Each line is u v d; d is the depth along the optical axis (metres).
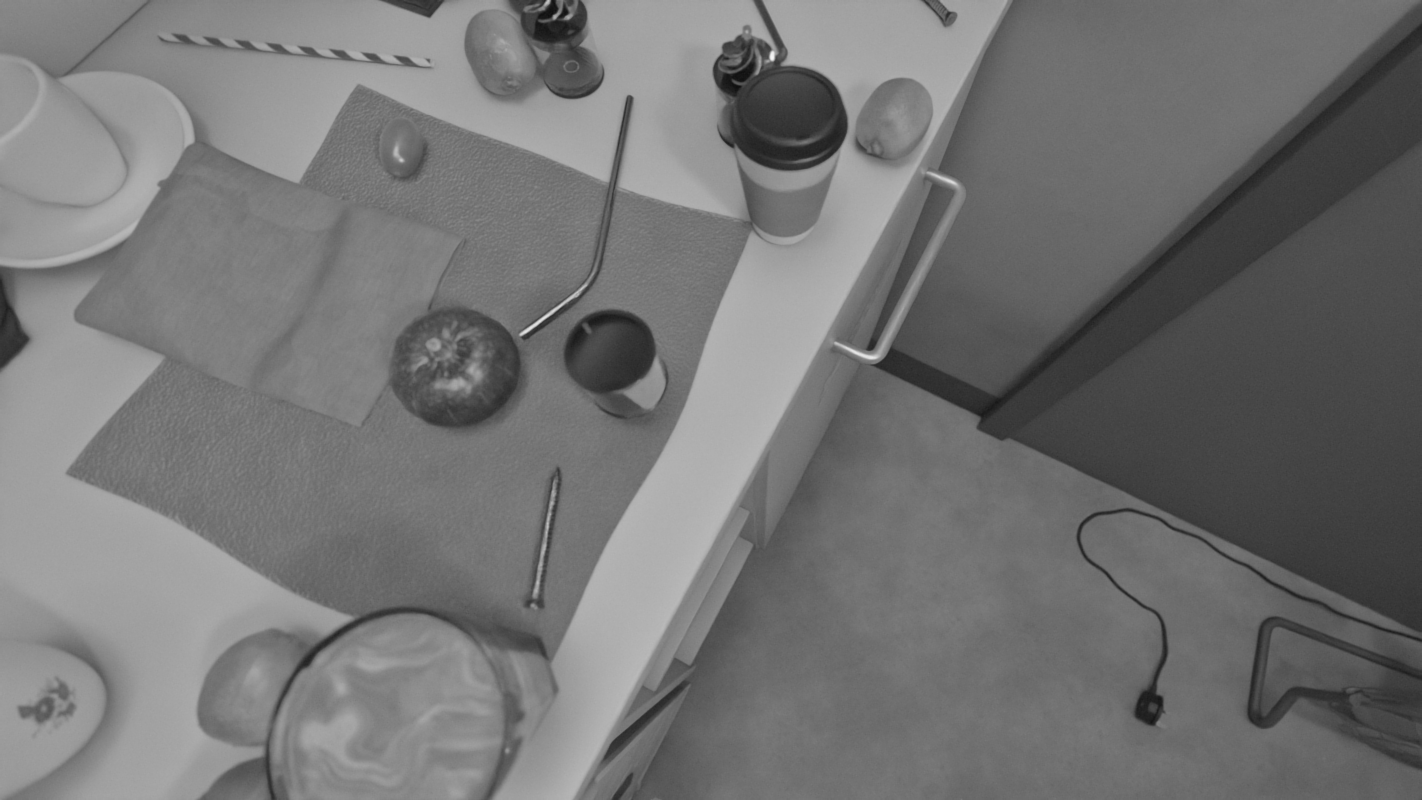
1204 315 0.762
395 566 0.366
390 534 0.372
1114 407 1.031
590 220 0.441
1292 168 0.548
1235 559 1.244
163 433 0.391
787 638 1.201
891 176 0.455
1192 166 0.623
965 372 1.205
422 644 0.261
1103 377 0.973
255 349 0.408
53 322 0.416
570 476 0.384
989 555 1.251
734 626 1.208
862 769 1.132
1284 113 0.542
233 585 0.364
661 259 0.432
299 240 0.429
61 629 0.356
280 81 0.480
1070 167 0.692
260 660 0.314
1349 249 0.601
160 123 0.451
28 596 0.362
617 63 0.487
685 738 1.147
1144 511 1.280
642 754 0.800
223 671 0.311
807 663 1.187
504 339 0.373
